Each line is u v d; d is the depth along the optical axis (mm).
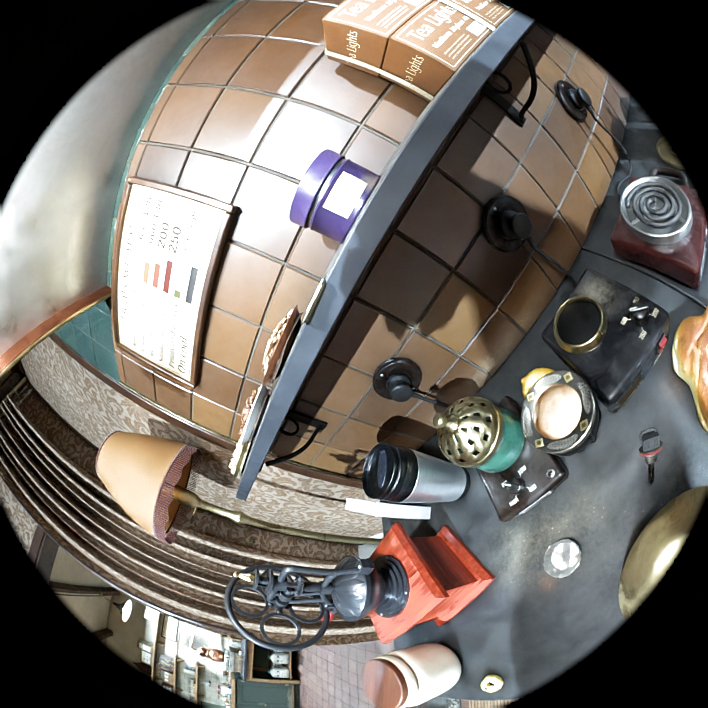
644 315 100
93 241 184
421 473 281
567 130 132
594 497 133
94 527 353
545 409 217
